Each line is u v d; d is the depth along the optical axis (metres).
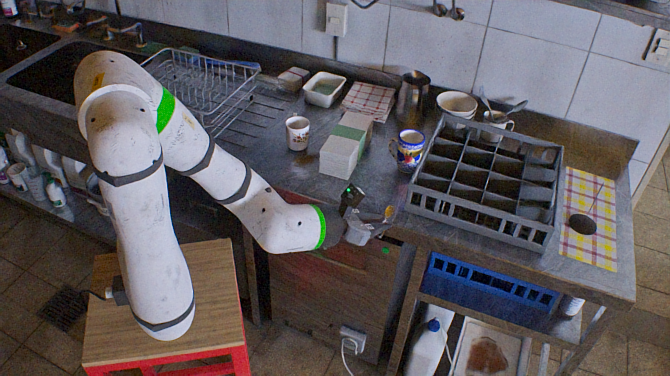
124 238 0.795
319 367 1.958
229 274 1.294
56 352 1.924
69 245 2.369
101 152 0.676
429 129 1.720
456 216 1.396
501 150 1.608
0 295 2.112
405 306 1.591
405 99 1.692
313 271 1.712
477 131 1.603
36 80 2.037
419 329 1.846
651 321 2.160
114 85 0.736
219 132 1.616
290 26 1.860
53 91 2.141
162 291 0.872
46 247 2.349
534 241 1.333
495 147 1.610
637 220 2.686
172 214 2.013
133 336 1.136
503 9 1.510
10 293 2.124
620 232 1.371
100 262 1.299
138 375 1.881
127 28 2.010
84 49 2.190
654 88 1.450
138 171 0.709
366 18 1.719
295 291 1.831
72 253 2.331
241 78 1.932
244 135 1.651
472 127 1.743
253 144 1.616
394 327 2.116
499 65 1.626
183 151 0.936
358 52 1.813
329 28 1.762
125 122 0.678
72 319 2.052
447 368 1.973
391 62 1.784
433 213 1.366
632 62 1.436
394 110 1.802
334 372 1.944
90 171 2.296
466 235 1.341
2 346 1.918
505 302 1.503
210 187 1.043
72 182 2.313
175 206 2.049
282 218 1.037
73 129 1.715
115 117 0.685
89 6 2.211
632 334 2.106
